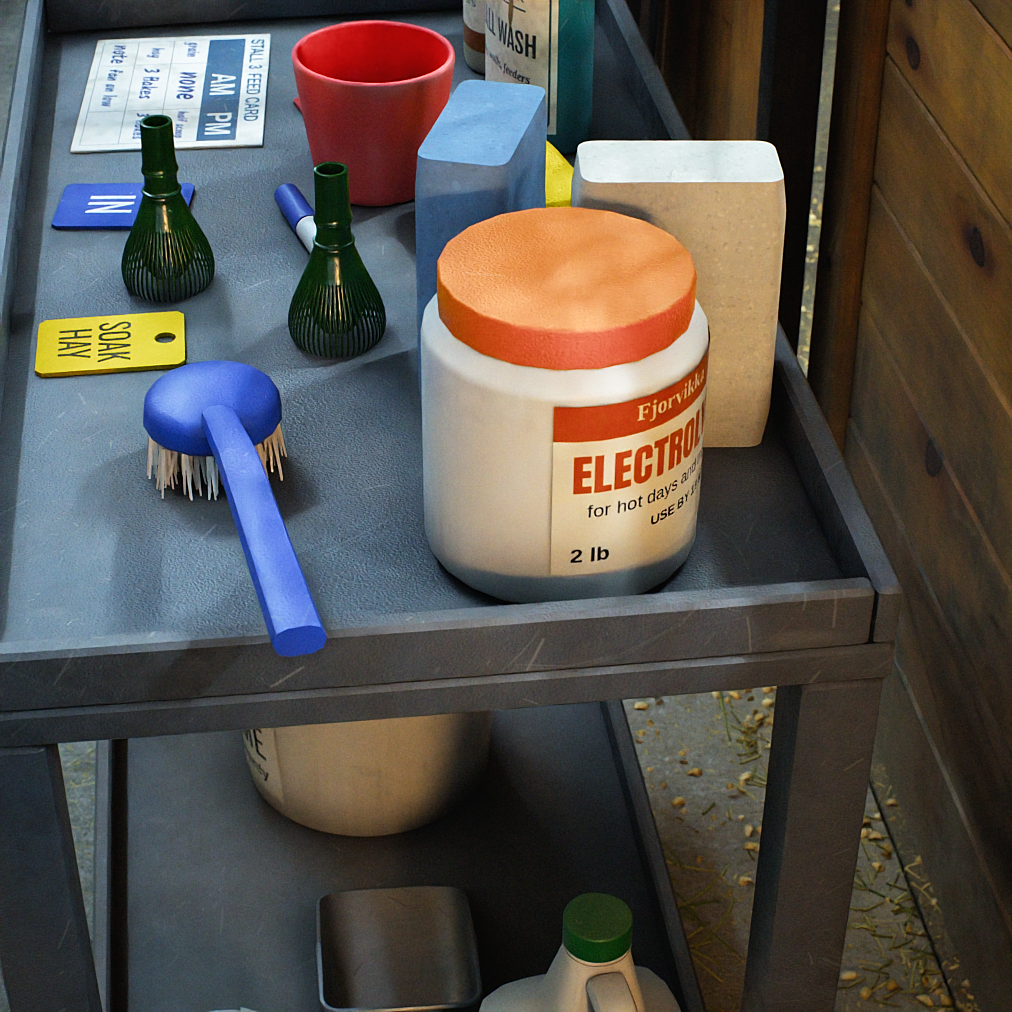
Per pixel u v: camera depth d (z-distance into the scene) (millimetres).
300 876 1778
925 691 2007
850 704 1078
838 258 2124
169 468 1156
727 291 1142
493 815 1840
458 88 1199
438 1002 1662
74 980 1121
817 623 1042
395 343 1290
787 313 2200
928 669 1993
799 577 1102
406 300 1332
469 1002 1581
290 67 1624
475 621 1017
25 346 1288
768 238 1124
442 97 1402
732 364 1168
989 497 1790
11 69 3589
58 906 1088
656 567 1077
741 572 1105
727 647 1043
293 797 1811
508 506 1041
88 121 1542
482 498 1047
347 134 1393
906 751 2081
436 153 1131
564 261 1041
